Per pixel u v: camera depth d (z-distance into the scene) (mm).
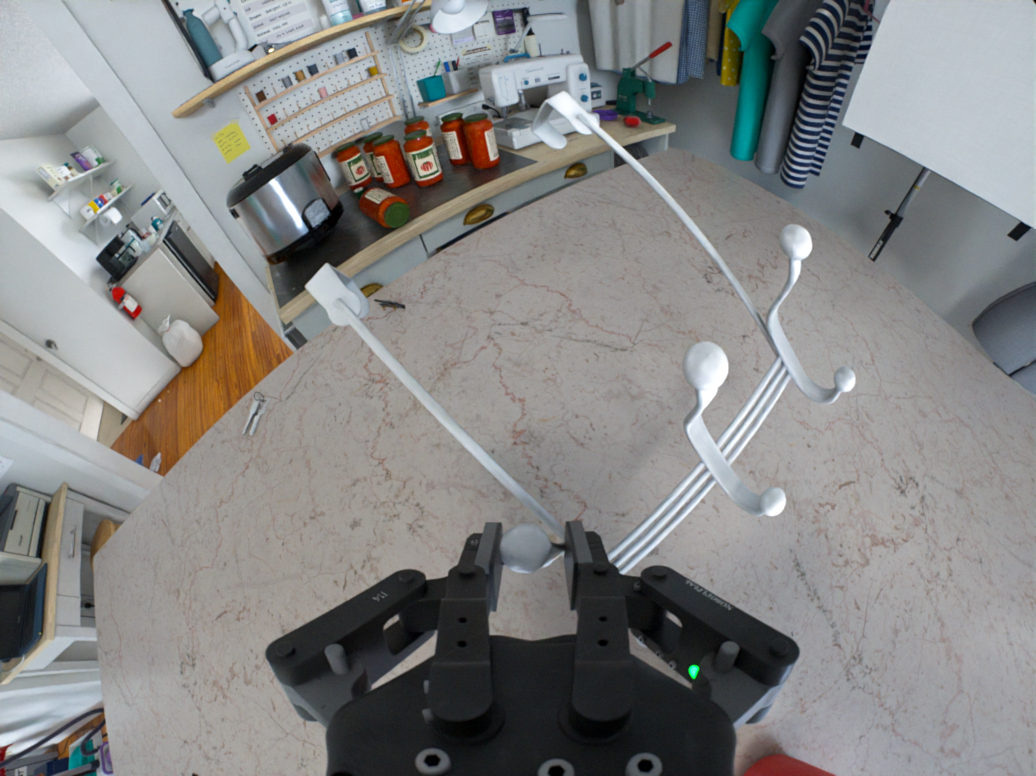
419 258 903
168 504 457
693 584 88
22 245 784
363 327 177
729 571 306
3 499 552
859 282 462
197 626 338
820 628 238
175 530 427
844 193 882
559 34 1018
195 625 338
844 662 207
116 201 1734
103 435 2049
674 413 410
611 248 571
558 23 970
